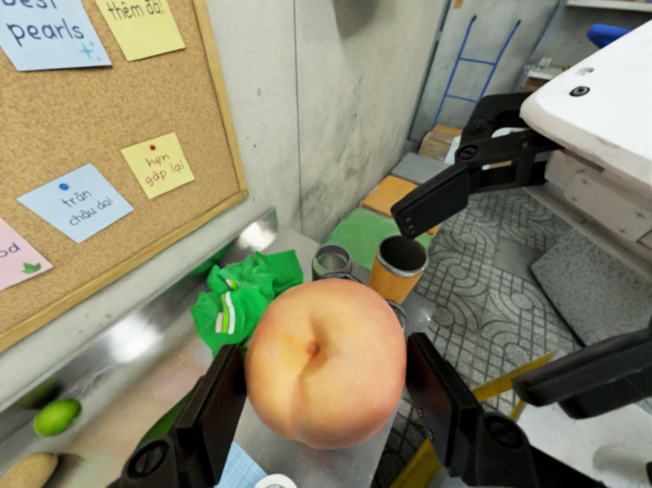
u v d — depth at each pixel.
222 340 0.444
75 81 0.251
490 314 1.423
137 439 0.347
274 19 0.424
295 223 0.809
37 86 0.232
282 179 0.643
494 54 2.223
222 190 0.475
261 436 0.357
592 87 0.087
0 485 0.277
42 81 0.233
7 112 0.224
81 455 0.332
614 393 0.068
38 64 0.226
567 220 0.109
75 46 0.240
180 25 0.305
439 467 0.832
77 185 0.287
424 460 0.842
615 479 0.426
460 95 2.538
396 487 0.802
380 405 0.089
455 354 1.250
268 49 0.439
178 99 0.340
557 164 0.105
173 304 0.492
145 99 0.308
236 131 0.457
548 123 0.091
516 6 1.989
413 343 0.105
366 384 0.085
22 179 0.250
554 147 0.100
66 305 0.329
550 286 1.478
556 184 0.112
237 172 0.481
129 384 0.393
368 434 0.092
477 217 2.061
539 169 0.119
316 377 0.088
